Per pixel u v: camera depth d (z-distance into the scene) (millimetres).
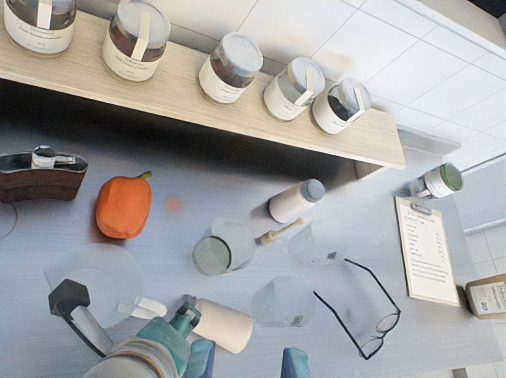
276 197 696
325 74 740
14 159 427
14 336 452
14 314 459
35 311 471
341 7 596
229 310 550
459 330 863
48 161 430
